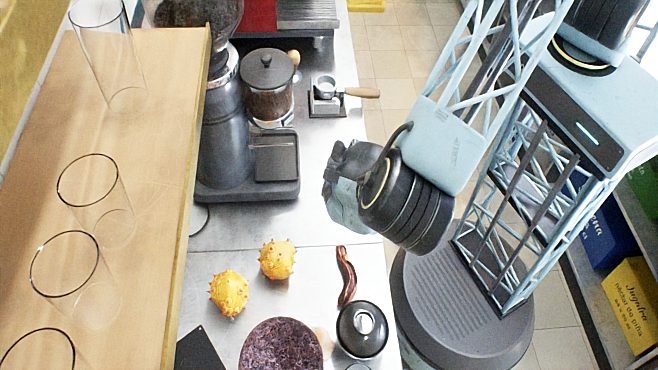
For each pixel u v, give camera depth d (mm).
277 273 1020
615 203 1967
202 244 1112
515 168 1386
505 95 2623
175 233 524
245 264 1088
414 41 3090
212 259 1091
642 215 1698
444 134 433
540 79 937
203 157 1077
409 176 449
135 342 452
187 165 570
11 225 518
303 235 1141
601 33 852
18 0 212
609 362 1796
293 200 1199
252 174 1182
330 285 1069
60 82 653
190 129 615
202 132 1015
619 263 1984
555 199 1410
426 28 3181
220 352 969
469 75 2923
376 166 474
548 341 1960
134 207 541
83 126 608
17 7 211
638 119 842
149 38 718
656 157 1696
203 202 1164
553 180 2259
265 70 989
